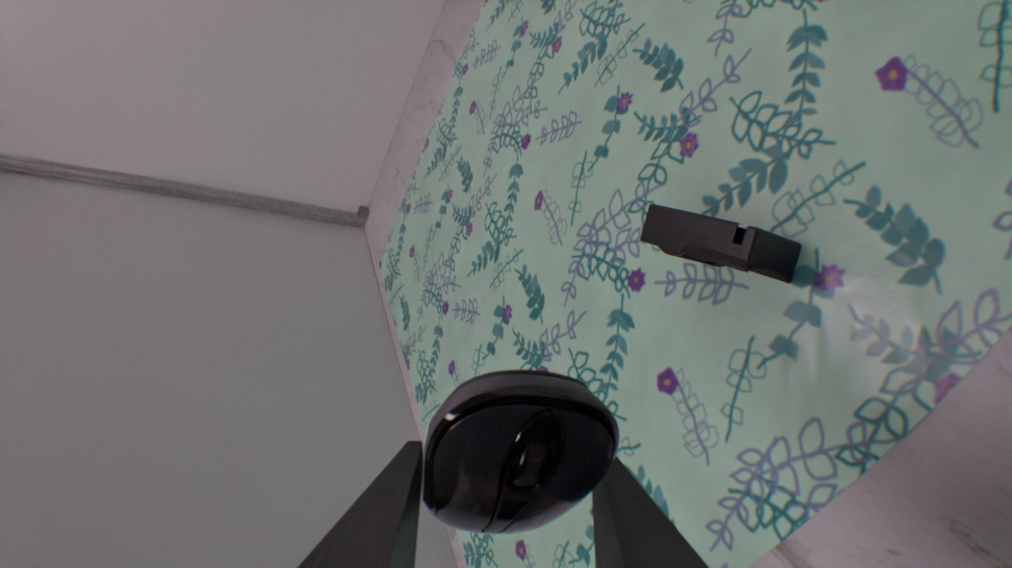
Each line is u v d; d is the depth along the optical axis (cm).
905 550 21.9
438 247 73.3
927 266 23.0
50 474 45.0
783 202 30.6
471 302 63.2
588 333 44.9
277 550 51.4
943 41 22.3
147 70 74.3
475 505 15.7
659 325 38.3
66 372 54.1
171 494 50.4
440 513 16.4
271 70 82.1
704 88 36.6
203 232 84.1
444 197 73.6
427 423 69.2
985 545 18.8
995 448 19.2
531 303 52.6
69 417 50.5
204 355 66.0
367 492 15.7
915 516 21.9
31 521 40.8
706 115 36.3
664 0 40.6
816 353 27.9
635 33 43.1
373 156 98.9
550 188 51.5
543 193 52.5
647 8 42.0
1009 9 19.5
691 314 35.9
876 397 24.6
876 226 25.5
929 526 21.2
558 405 14.6
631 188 42.3
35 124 71.6
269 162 92.4
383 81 90.1
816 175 28.8
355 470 63.4
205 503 51.5
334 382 72.7
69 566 39.9
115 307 64.6
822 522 26.1
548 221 51.5
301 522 55.1
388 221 93.6
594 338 44.1
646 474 37.5
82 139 76.5
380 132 96.2
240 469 56.5
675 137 38.7
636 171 42.0
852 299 26.4
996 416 19.4
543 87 55.2
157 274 72.5
